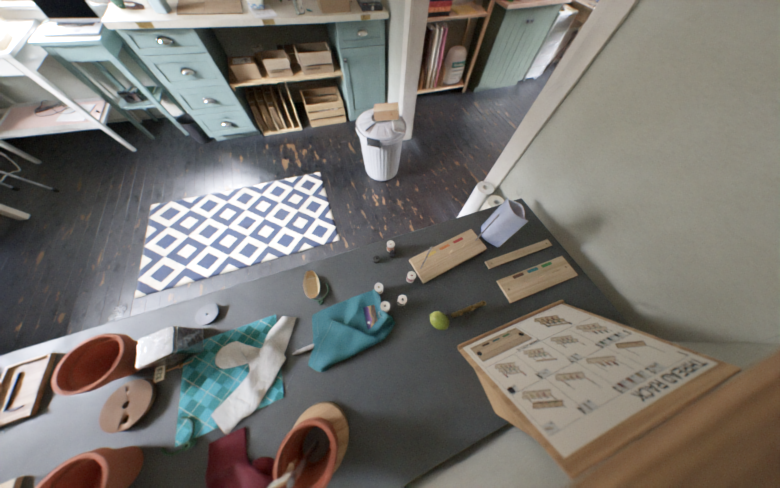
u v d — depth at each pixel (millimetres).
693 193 580
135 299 1468
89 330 627
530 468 444
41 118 1870
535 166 962
